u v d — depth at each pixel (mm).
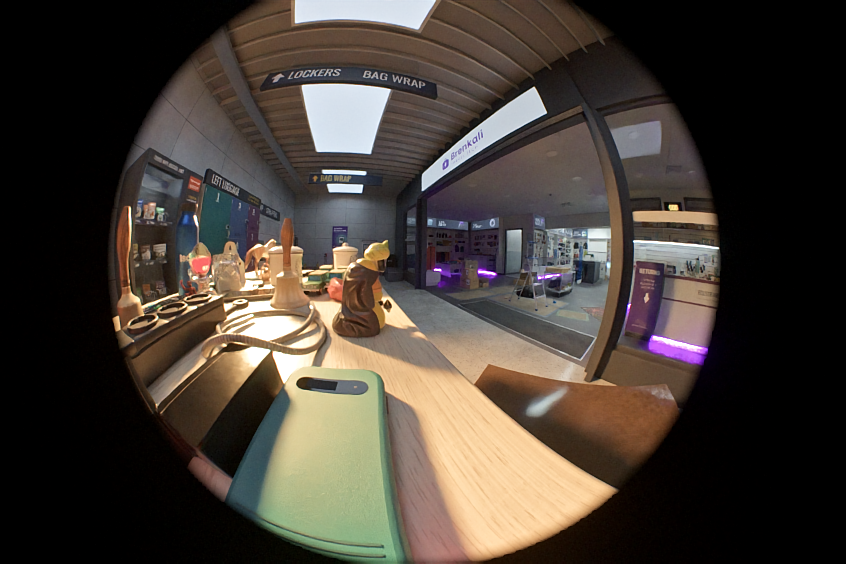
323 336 161
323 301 303
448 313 2821
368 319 185
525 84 1100
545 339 1624
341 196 6199
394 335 192
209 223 980
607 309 792
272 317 197
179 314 55
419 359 144
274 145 2185
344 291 186
